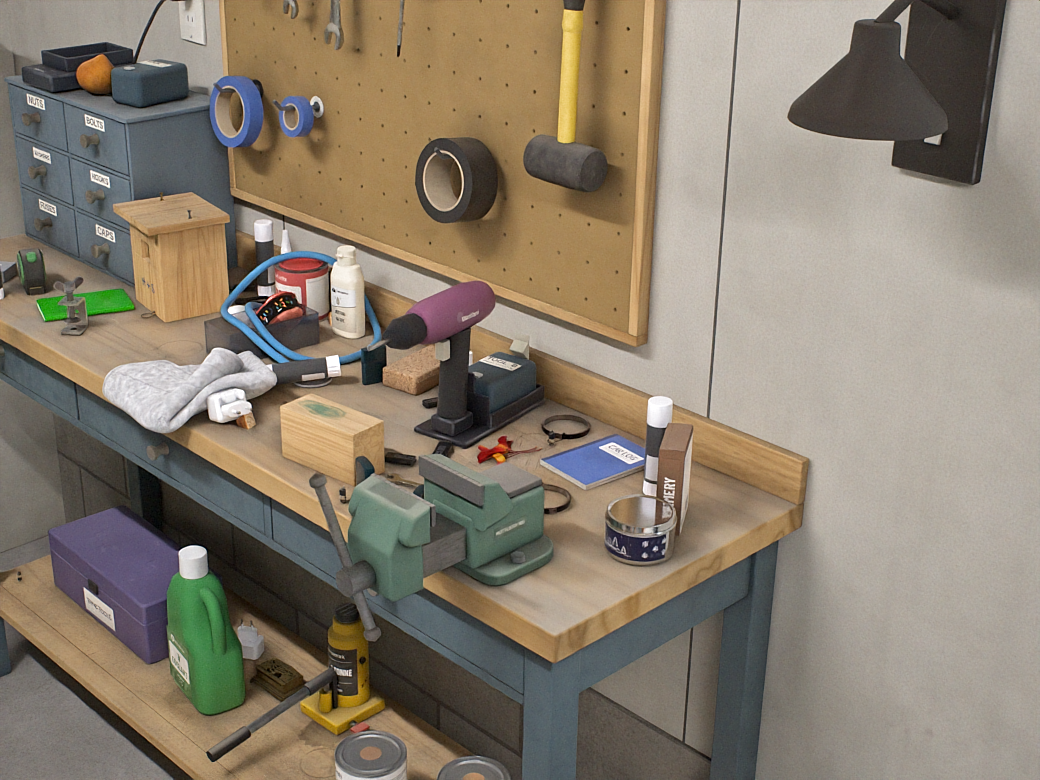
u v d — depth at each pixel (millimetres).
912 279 1650
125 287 2504
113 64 2580
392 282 2332
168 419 1987
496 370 2038
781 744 1992
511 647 1670
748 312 1831
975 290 1597
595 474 1886
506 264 2092
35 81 2537
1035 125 1498
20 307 2411
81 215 2566
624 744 2220
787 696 1960
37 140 2613
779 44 1693
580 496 1848
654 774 2188
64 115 2517
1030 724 1697
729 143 1781
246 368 2095
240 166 2508
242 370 2098
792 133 1713
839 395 1766
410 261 2243
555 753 1673
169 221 2309
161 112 2411
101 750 2730
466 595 1657
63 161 2560
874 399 1731
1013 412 1604
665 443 1732
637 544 1682
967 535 1689
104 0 2726
